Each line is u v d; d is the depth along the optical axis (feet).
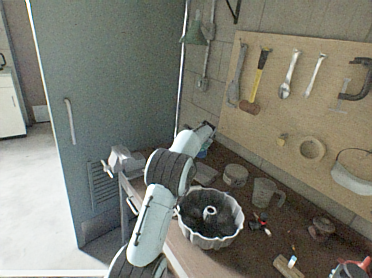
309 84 2.716
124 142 4.907
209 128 2.815
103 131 4.424
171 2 4.311
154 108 5.113
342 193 2.763
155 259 1.536
